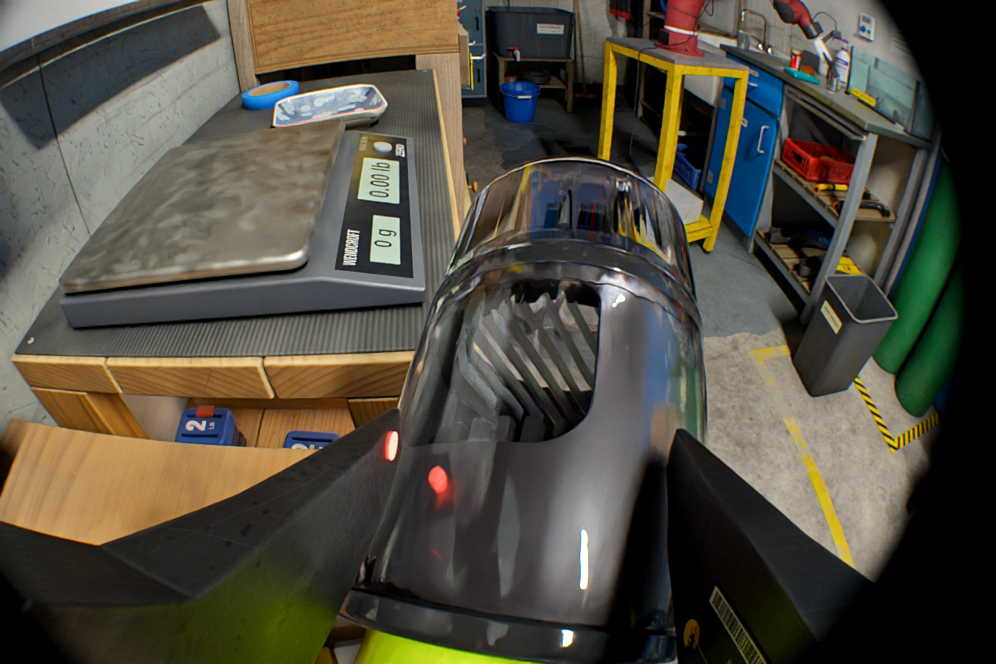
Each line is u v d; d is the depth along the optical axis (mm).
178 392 319
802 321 1544
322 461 69
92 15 317
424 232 408
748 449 1173
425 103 703
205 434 534
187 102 696
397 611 67
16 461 257
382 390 317
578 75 3860
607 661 54
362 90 707
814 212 1823
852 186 1165
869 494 907
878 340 1078
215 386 314
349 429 623
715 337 1559
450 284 132
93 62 422
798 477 1050
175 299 309
